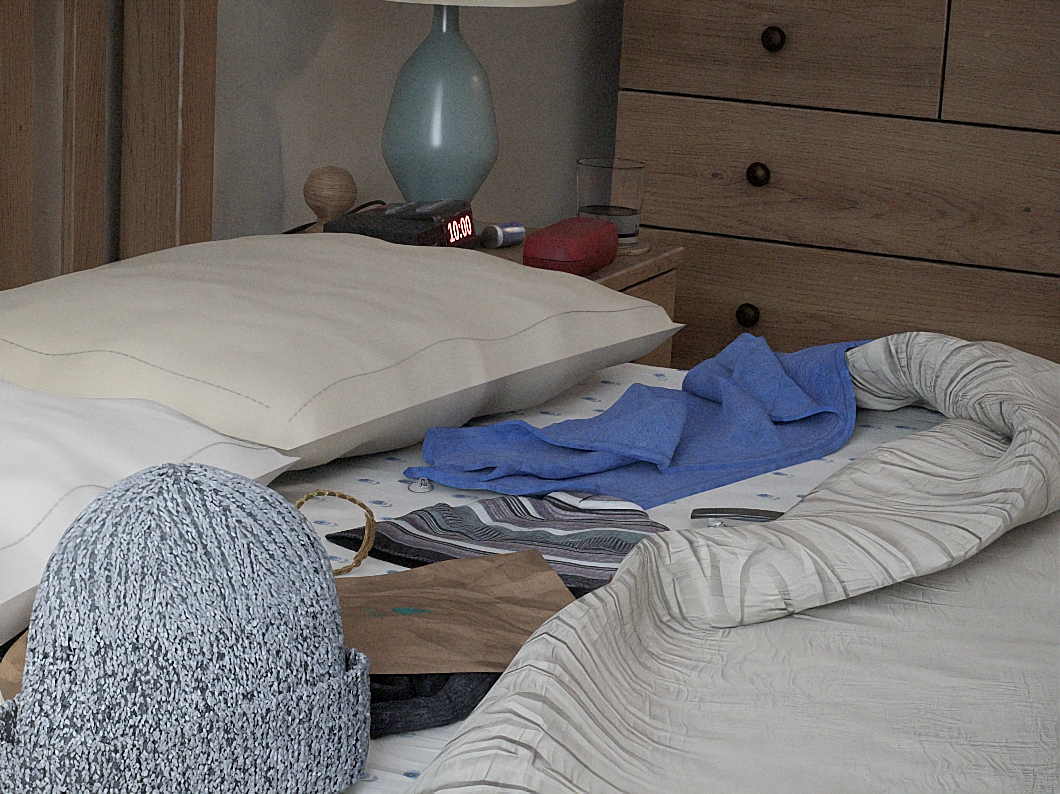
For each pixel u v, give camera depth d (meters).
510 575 1.832
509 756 1.359
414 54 3.017
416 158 2.995
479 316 2.210
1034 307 3.611
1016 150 3.581
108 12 2.704
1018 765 1.501
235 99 2.964
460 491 2.078
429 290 2.241
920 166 3.637
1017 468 1.875
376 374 2.044
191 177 2.721
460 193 3.027
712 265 3.783
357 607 1.720
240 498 1.365
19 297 2.150
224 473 1.375
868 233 3.684
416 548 1.885
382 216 2.862
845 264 3.705
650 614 1.661
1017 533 1.976
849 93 3.657
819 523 1.784
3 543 1.571
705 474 2.152
